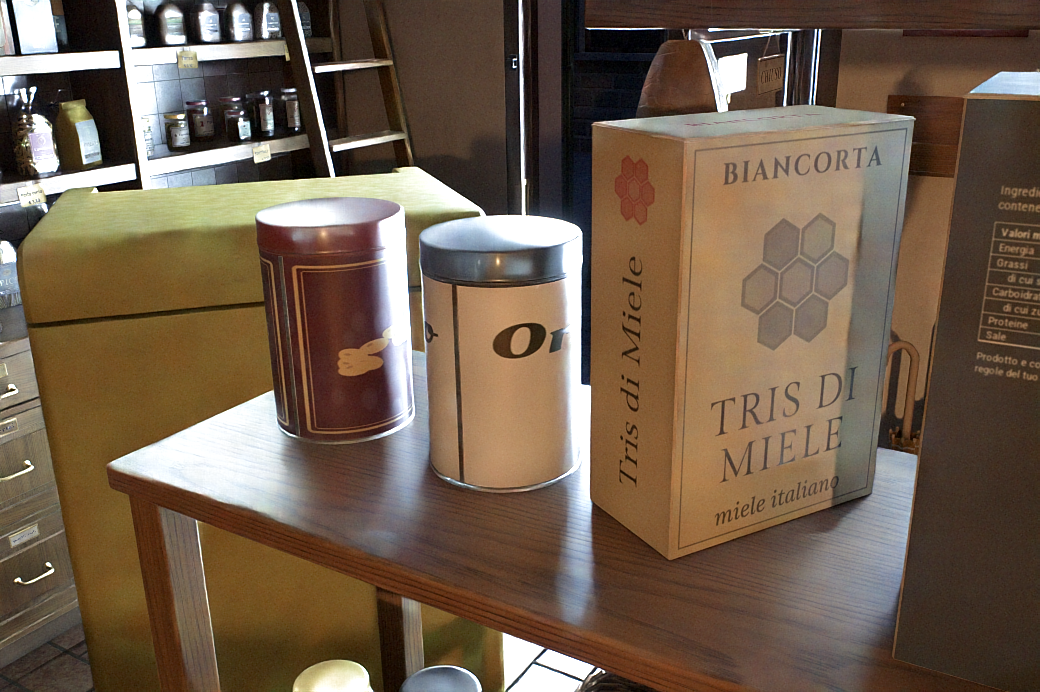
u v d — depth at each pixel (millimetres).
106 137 2975
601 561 595
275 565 1921
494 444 667
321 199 795
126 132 2919
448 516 649
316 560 632
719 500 598
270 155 3373
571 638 535
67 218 1846
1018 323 425
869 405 641
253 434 778
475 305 637
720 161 524
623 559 596
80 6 2864
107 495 1783
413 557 602
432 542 619
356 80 3632
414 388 864
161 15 2996
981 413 444
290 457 737
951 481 460
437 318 658
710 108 1166
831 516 642
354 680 804
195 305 1729
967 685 483
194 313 1735
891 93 2672
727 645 516
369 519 647
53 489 2653
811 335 596
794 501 632
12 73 2575
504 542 617
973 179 417
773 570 582
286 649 1983
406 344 776
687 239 529
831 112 612
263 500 674
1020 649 468
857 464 652
